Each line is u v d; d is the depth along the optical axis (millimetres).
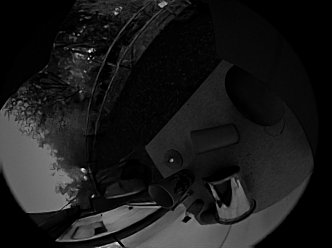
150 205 1566
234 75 111
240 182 116
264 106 81
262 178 113
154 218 639
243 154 163
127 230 427
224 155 197
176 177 220
